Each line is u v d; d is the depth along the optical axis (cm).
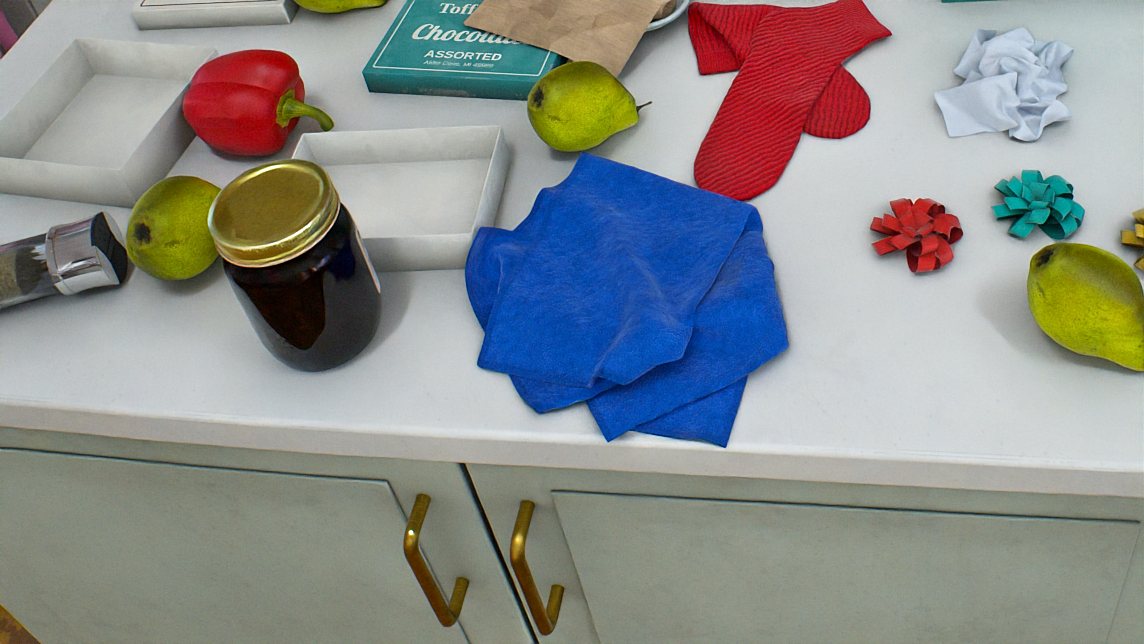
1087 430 68.6
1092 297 68.1
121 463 80.6
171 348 76.6
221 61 88.7
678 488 76.1
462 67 94.1
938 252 77.9
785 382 72.2
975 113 88.8
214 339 77.0
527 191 86.0
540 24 96.4
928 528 75.9
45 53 102.0
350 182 87.6
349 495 80.0
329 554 86.0
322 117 90.4
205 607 94.7
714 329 73.4
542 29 96.1
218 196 70.1
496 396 72.5
